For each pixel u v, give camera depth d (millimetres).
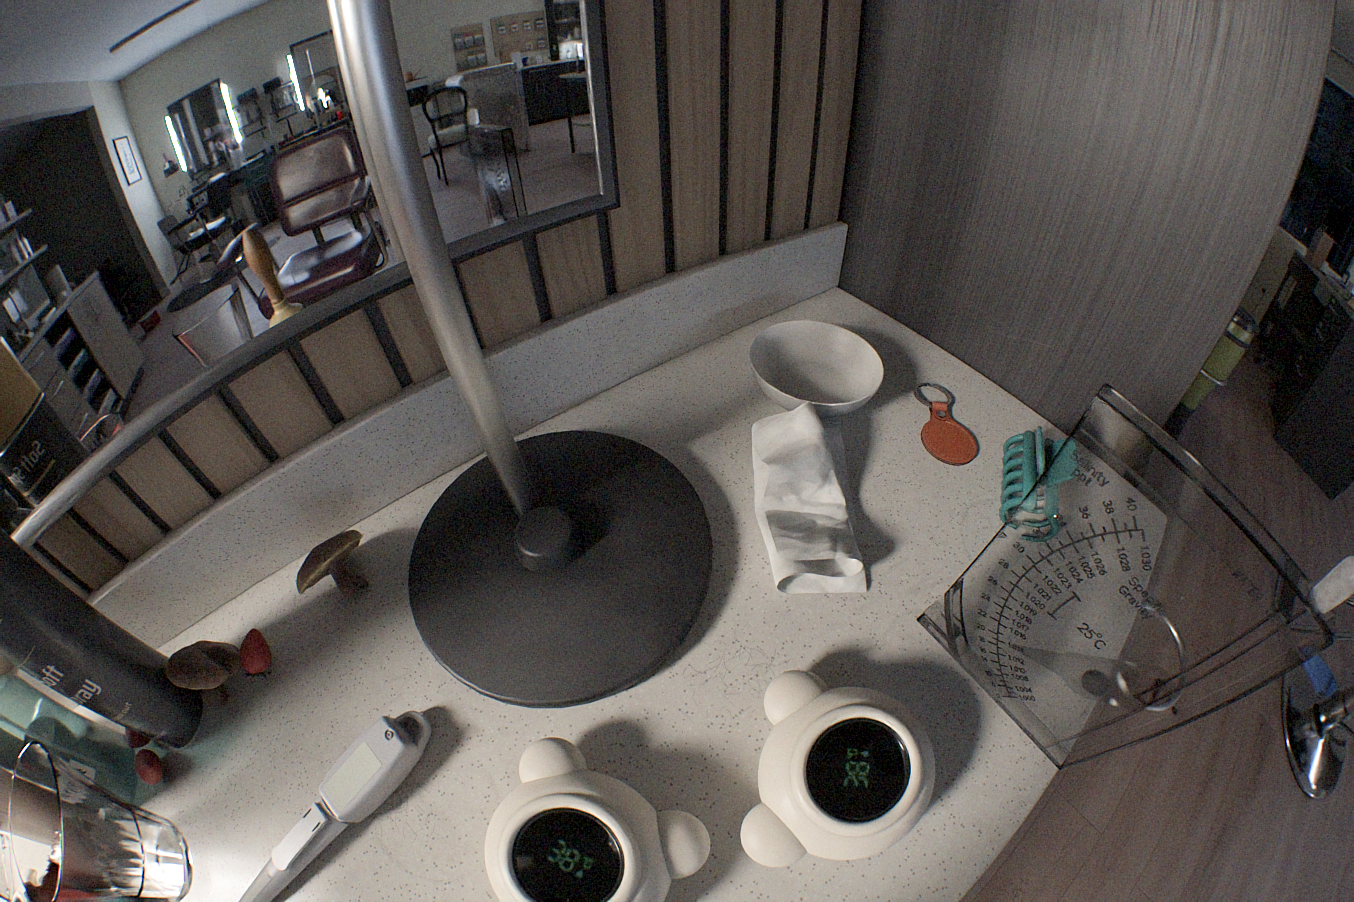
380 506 285
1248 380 1715
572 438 311
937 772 178
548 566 240
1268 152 101
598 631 223
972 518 275
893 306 425
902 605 240
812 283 438
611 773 187
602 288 313
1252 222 133
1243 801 472
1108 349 265
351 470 256
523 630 221
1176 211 177
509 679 205
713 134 283
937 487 293
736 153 304
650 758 193
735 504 289
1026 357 331
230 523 209
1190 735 670
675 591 238
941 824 160
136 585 168
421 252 141
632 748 196
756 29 242
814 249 408
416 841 155
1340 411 914
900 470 304
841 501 278
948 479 297
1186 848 471
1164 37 118
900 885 143
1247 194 128
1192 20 95
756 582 254
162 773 133
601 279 307
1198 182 154
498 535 258
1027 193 264
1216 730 648
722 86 267
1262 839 358
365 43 86
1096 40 157
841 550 240
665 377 370
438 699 207
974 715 195
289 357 201
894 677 213
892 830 142
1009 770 172
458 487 285
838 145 355
